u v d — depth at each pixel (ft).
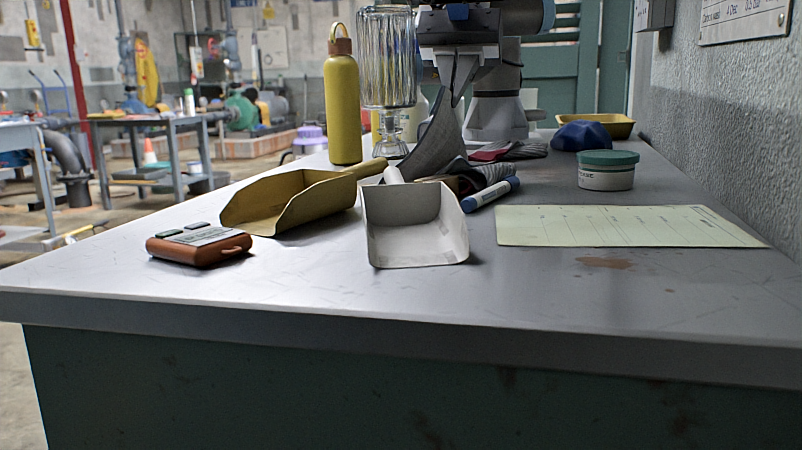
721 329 1.057
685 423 1.134
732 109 2.034
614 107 7.585
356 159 3.080
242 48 32.722
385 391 1.280
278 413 1.367
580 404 1.177
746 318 1.098
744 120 1.905
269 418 1.377
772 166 1.655
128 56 24.964
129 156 25.456
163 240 1.561
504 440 1.240
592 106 7.495
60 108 25.074
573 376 1.165
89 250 1.691
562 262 1.446
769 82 1.697
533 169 2.766
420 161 2.360
